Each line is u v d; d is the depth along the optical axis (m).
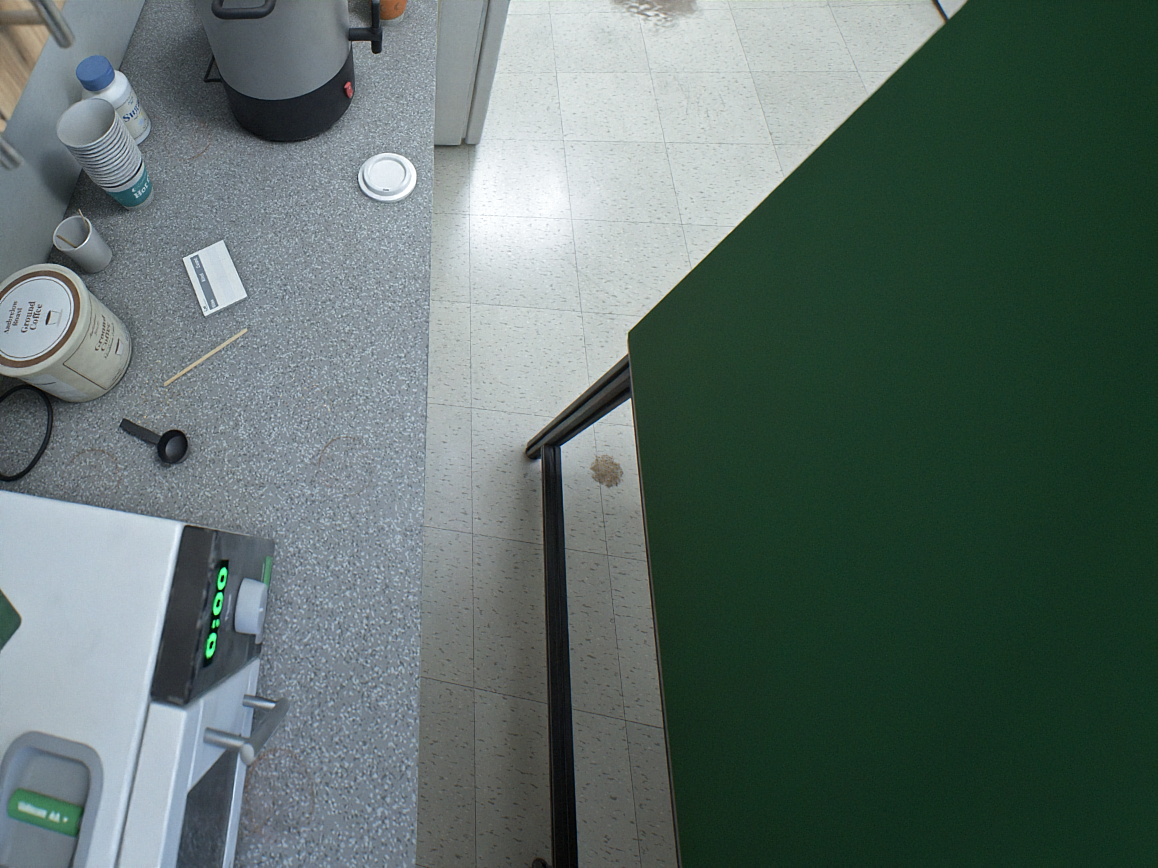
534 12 2.296
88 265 0.924
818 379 0.438
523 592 1.382
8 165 0.322
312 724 0.622
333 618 0.665
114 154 0.856
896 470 0.363
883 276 0.385
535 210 1.871
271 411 0.793
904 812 0.338
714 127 1.916
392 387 0.783
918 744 0.333
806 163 0.473
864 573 0.381
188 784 0.425
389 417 0.765
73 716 0.422
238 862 0.578
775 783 0.449
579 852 1.159
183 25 1.220
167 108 1.108
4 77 0.374
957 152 0.339
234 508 0.740
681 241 1.744
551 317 1.693
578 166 1.925
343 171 0.971
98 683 0.429
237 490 0.750
